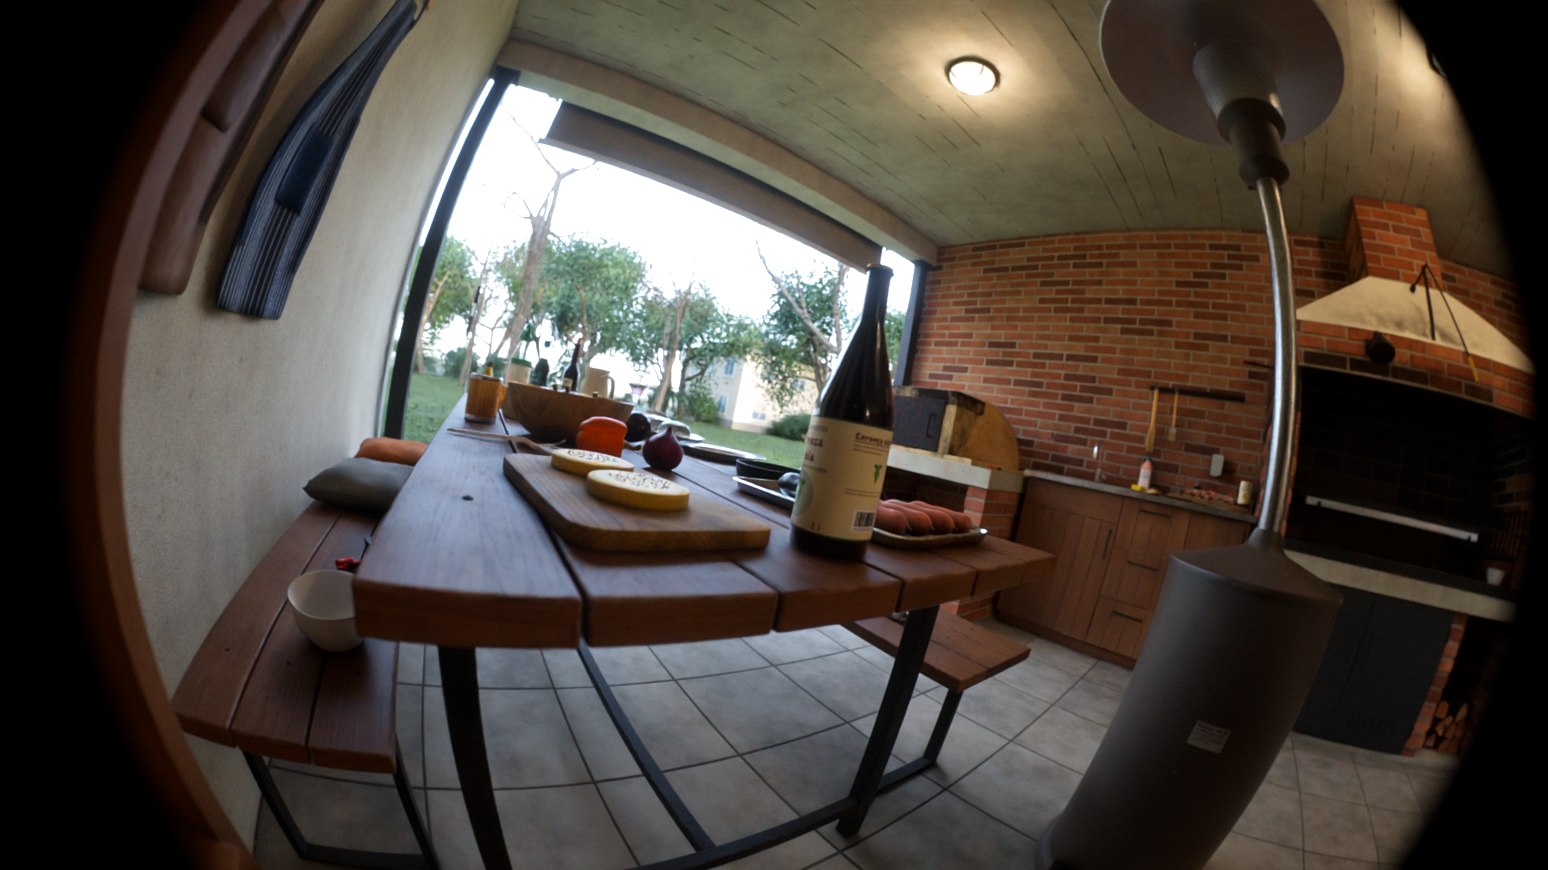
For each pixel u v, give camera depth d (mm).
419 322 1749
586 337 16767
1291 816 466
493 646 208
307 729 235
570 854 579
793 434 31696
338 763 237
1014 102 1778
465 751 335
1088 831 585
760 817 833
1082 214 2576
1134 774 557
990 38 1398
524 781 730
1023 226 3044
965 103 1915
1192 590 595
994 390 3324
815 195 3046
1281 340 568
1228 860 450
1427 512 692
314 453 875
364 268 1039
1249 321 1834
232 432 400
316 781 385
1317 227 1301
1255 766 382
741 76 2046
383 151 818
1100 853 526
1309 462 1456
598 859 591
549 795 719
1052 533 2288
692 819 665
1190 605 589
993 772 1070
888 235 3472
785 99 2223
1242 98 504
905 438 2710
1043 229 2982
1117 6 605
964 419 2537
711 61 1927
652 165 2567
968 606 2339
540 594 228
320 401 885
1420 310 583
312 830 275
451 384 15058
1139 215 2288
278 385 588
